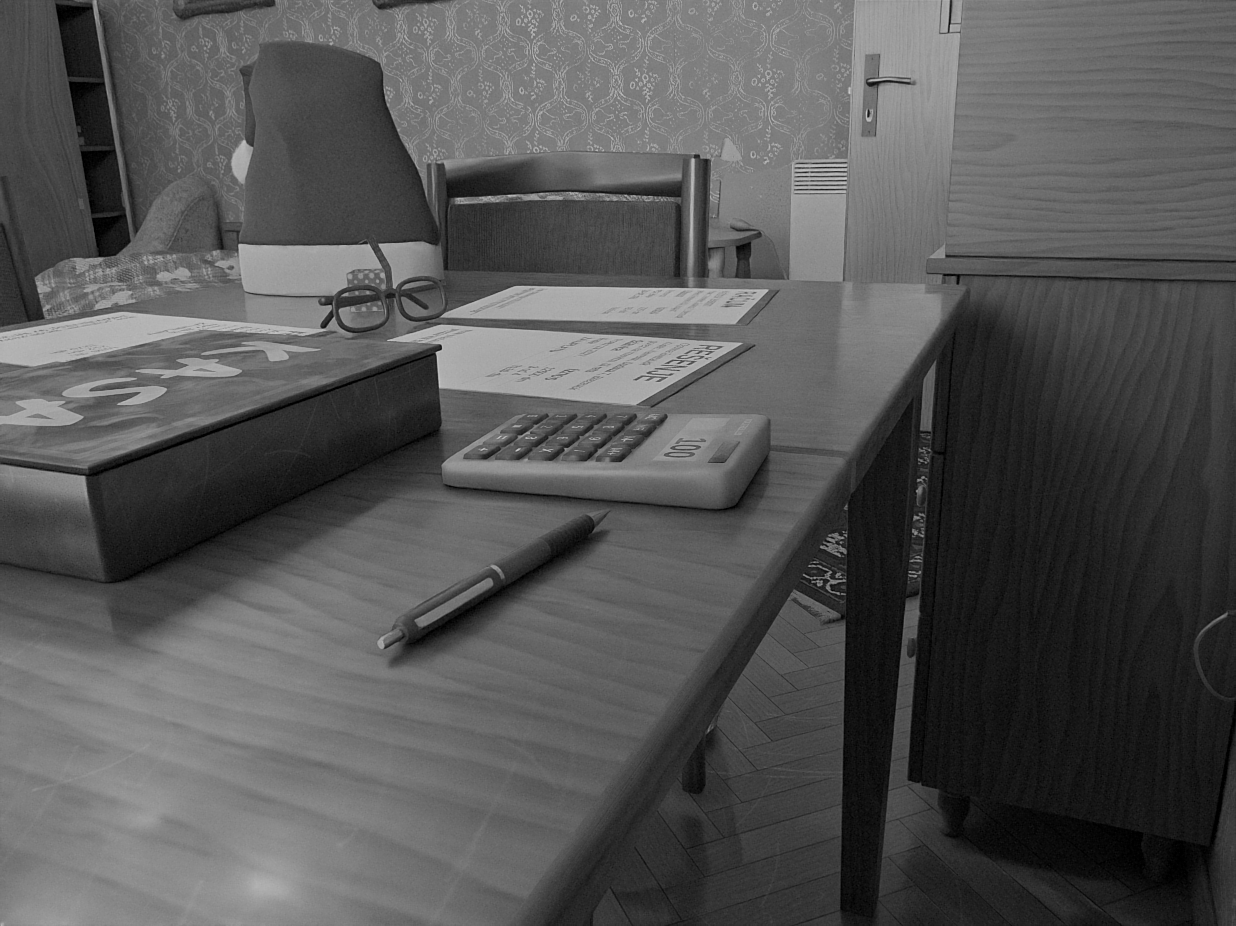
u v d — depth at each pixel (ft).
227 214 14.939
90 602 1.264
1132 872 4.378
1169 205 3.532
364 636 1.157
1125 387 3.724
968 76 3.664
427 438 1.923
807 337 2.765
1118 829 4.647
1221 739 3.941
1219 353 3.575
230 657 1.118
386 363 1.790
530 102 12.602
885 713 3.861
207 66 14.342
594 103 12.284
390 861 0.794
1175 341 3.619
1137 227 3.588
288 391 1.600
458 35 12.727
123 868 0.794
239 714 1.005
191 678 1.076
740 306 3.271
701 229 4.201
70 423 1.447
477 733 0.962
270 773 0.909
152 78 14.779
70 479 1.277
